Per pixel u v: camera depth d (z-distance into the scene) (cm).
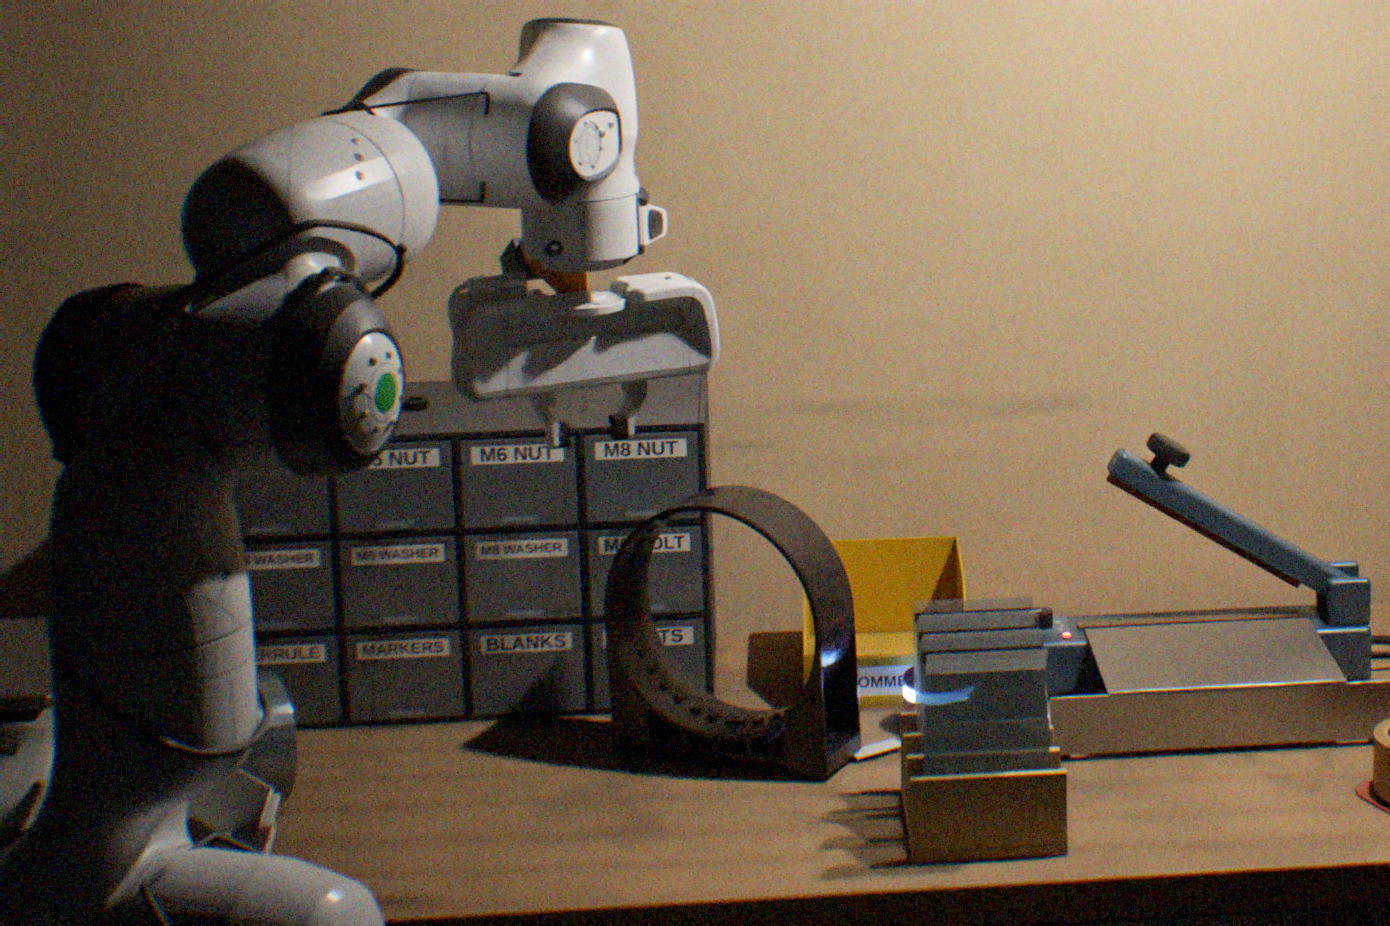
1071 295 273.9
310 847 222.6
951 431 275.0
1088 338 274.9
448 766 239.3
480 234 266.0
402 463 244.6
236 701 156.0
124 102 259.9
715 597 275.2
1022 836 219.1
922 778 217.5
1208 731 240.1
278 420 156.0
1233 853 219.8
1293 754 240.2
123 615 151.5
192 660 153.3
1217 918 287.7
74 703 153.2
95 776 153.5
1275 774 235.8
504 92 194.2
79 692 152.9
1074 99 270.4
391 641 247.4
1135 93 271.0
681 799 231.7
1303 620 256.3
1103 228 273.1
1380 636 268.3
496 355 203.7
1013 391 275.0
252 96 261.2
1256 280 275.8
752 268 269.7
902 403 273.9
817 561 235.1
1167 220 273.7
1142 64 270.6
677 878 216.1
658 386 260.8
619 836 224.2
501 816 228.5
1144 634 252.9
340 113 180.9
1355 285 277.1
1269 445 279.1
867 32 266.9
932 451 275.1
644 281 209.9
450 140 193.9
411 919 209.8
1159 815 227.4
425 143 194.4
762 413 272.4
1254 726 240.5
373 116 176.0
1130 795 231.6
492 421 248.7
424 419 249.6
